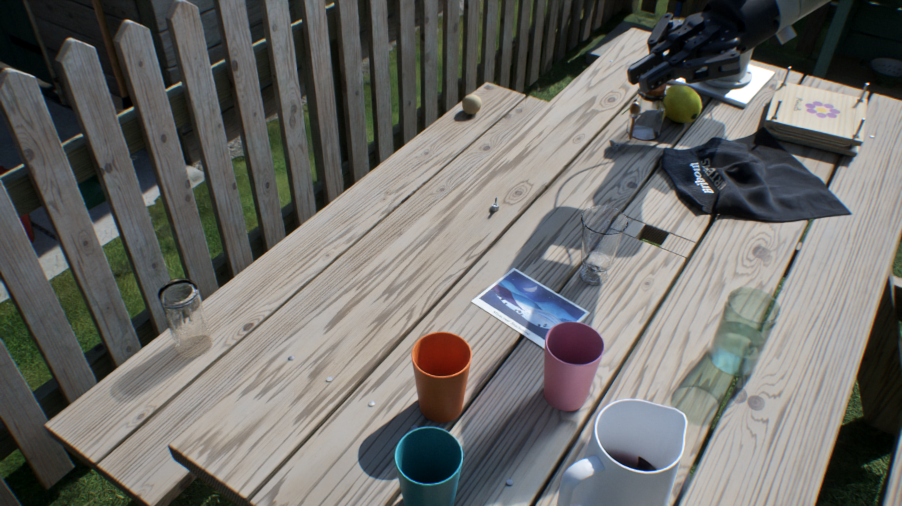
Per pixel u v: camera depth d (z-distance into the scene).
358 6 1.934
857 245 1.259
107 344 1.620
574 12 3.116
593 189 1.370
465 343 0.946
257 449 0.946
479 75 2.648
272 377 1.034
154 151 1.528
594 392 1.020
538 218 1.304
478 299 1.151
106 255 2.295
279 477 0.917
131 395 1.354
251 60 1.661
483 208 1.323
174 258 2.288
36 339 1.458
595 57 3.240
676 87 1.518
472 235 1.267
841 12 2.730
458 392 0.940
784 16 0.846
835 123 1.474
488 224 1.290
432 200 1.800
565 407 0.988
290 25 1.723
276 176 2.615
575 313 1.131
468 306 1.141
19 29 2.922
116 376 1.387
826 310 1.143
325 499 0.895
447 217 1.303
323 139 1.992
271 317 1.504
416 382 0.947
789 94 1.558
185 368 1.403
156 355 1.426
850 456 1.784
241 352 1.434
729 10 0.841
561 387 0.959
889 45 3.025
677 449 0.800
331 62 1.985
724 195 1.311
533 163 1.430
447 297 1.155
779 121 1.477
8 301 2.143
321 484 0.910
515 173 1.405
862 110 1.513
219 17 1.548
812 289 1.177
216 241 2.350
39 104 1.279
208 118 1.619
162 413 1.326
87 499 1.677
